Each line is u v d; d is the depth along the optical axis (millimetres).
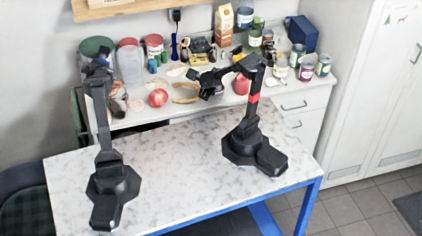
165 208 1666
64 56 2270
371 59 2082
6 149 2589
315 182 1818
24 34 2120
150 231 1601
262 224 2417
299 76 2175
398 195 2829
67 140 2684
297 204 2770
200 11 2325
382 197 2817
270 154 1786
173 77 2206
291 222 2681
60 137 2650
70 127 2619
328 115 2409
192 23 2363
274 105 2060
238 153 1828
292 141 1908
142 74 2218
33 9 2047
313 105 2323
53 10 2079
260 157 1774
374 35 1969
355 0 1960
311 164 1823
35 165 2684
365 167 2784
